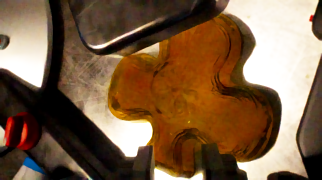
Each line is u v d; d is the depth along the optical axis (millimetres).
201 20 198
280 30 366
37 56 466
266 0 372
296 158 358
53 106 477
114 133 440
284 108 363
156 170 417
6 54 475
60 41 475
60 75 474
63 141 422
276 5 368
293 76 360
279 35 367
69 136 432
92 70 454
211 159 199
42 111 444
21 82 471
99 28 209
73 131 463
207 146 216
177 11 191
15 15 475
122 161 213
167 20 194
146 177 189
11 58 474
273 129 367
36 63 466
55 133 427
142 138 425
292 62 361
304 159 188
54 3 480
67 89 469
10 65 474
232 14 386
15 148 502
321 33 217
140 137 426
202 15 193
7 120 423
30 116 432
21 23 472
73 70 466
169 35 207
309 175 187
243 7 382
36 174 445
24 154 495
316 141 186
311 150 187
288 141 361
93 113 452
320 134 185
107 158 443
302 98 357
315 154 186
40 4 468
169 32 203
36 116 437
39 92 467
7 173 507
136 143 428
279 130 365
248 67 378
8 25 476
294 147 359
